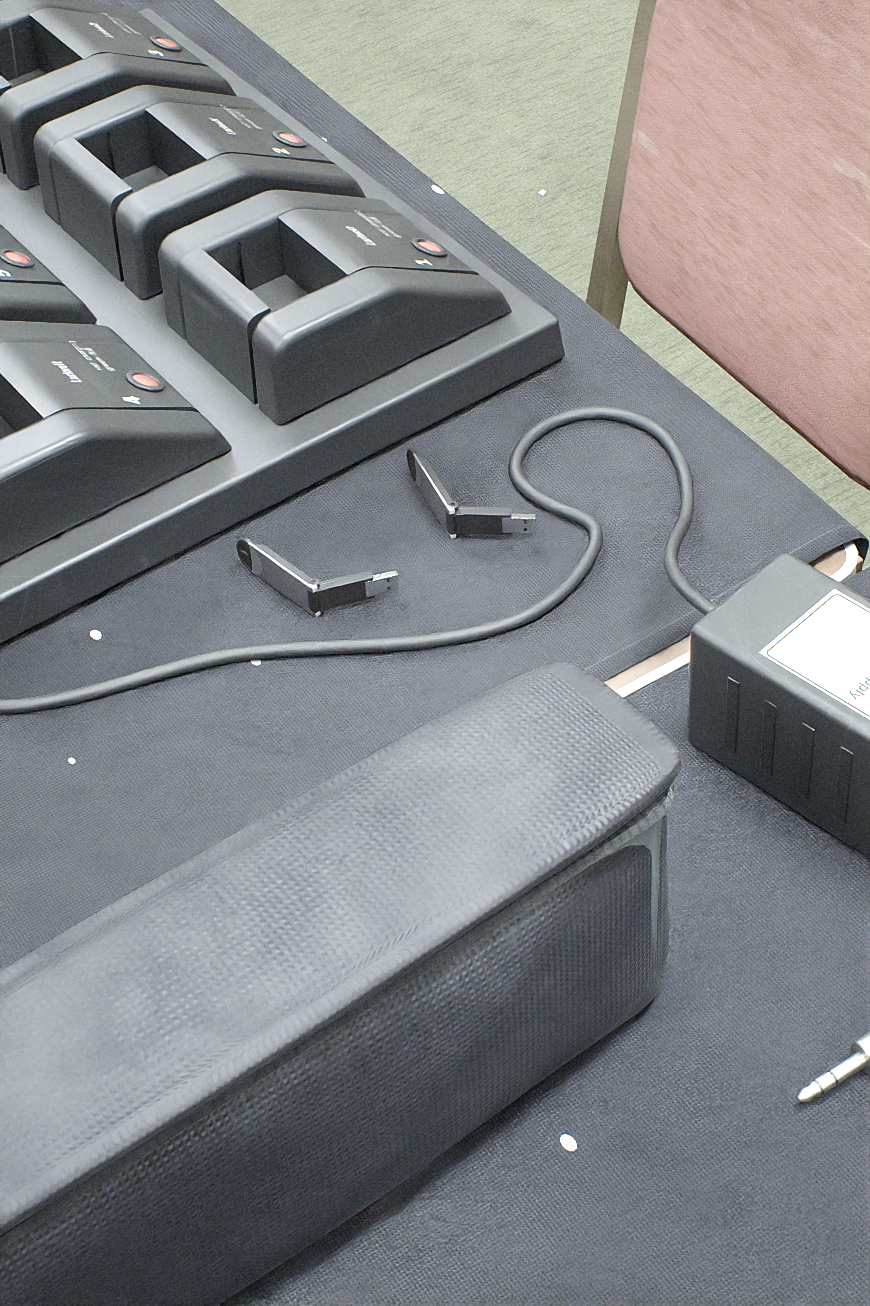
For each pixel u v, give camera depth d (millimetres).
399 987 732
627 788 766
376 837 753
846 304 1352
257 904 733
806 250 1371
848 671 887
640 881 797
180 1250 734
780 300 1403
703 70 1413
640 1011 866
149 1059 695
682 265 1478
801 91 1341
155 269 1144
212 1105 703
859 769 879
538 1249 797
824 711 876
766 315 1418
